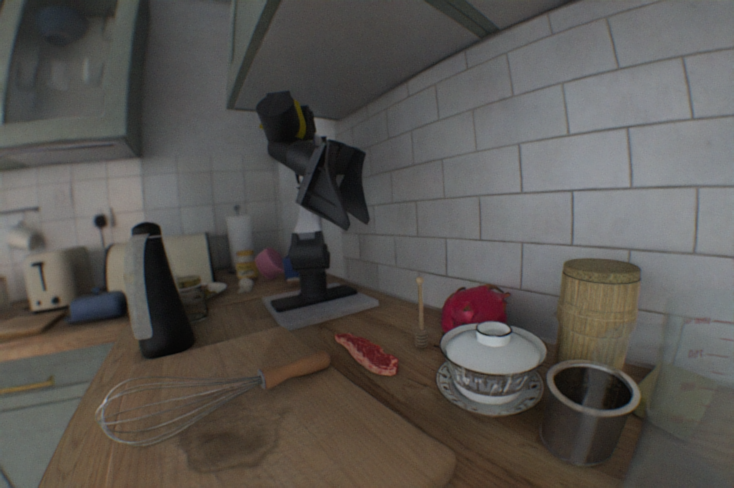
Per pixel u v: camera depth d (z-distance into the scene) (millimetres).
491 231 412
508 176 373
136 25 618
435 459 165
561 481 139
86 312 478
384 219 634
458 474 167
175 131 978
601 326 203
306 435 197
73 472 127
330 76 474
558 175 312
